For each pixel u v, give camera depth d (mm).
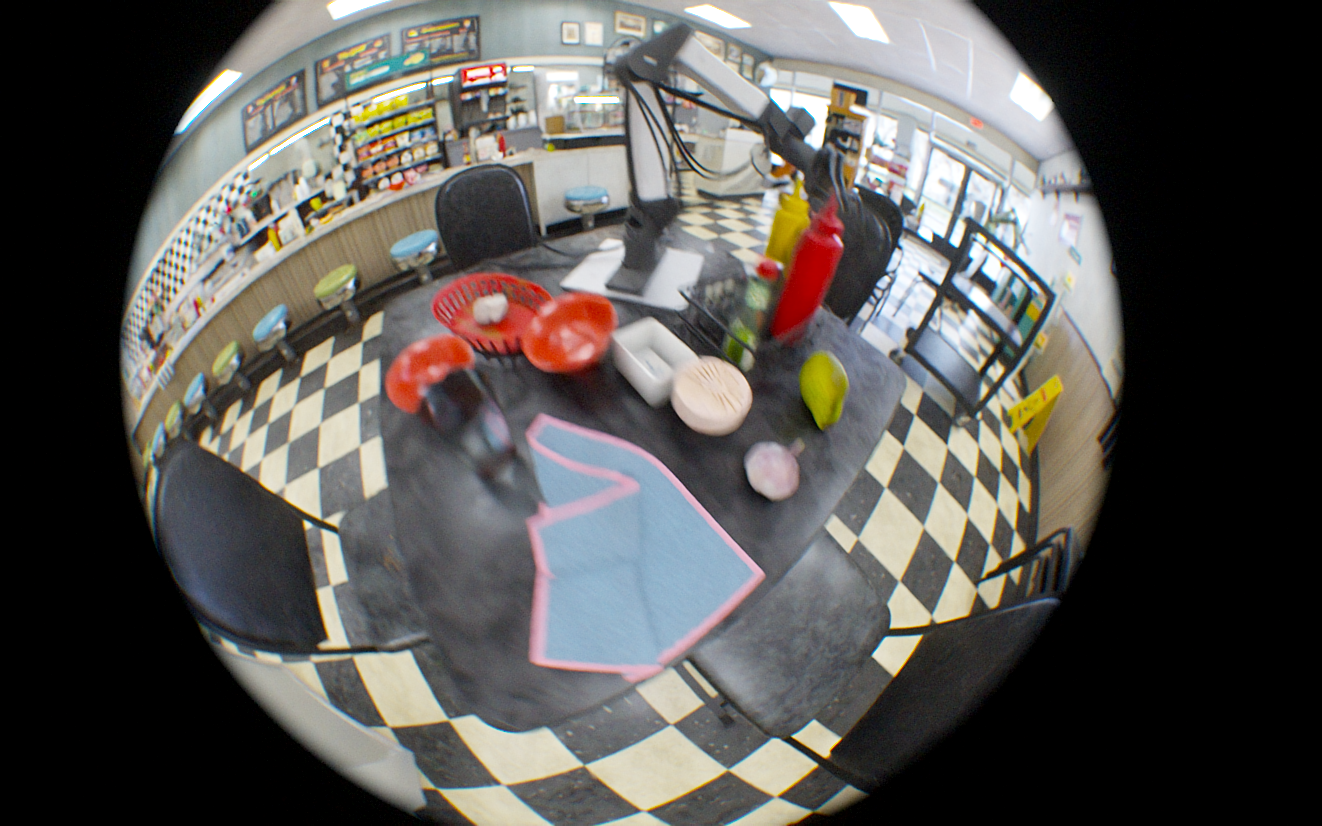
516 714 120
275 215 1805
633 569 221
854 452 299
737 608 196
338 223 1420
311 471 907
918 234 1301
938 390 1281
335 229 1500
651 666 158
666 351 392
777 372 398
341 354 1497
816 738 255
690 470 299
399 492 263
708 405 294
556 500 272
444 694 423
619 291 518
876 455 1038
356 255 1738
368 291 1966
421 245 1650
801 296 365
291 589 196
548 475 290
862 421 331
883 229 653
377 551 412
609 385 382
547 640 177
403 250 1595
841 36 1846
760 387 379
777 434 326
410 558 213
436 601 188
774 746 285
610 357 417
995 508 633
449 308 509
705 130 5119
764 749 285
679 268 584
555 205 2484
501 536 245
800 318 386
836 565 410
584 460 307
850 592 362
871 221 671
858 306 797
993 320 730
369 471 975
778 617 361
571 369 354
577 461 306
